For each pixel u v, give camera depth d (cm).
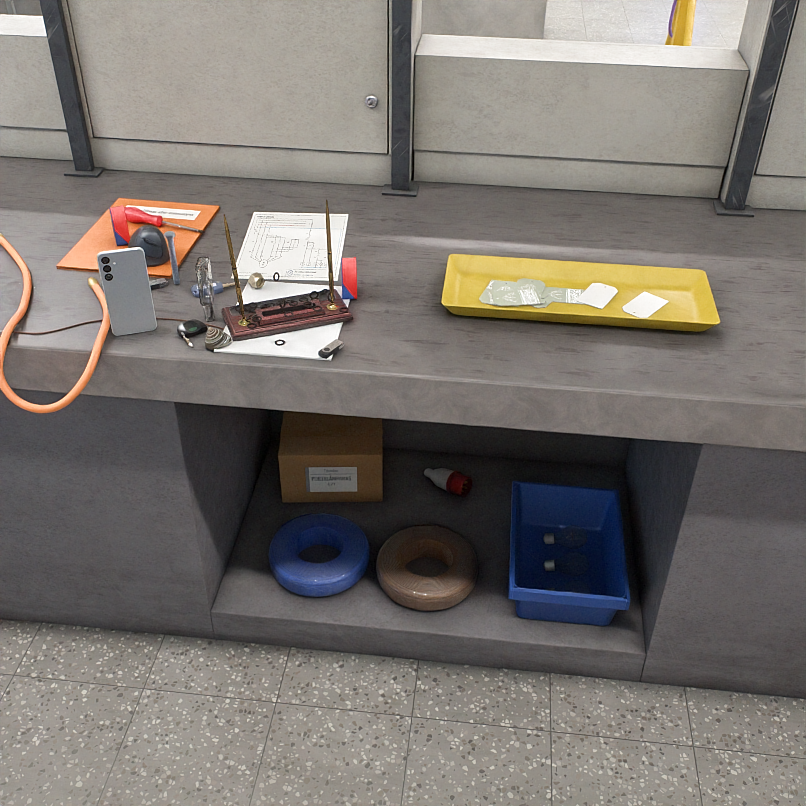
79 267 184.5
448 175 219.6
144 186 216.9
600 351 164.3
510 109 208.0
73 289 178.9
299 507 239.7
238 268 186.3
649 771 192.8
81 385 160.0
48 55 212.4
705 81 199.8
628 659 205.8
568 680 210.4
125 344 164.0
